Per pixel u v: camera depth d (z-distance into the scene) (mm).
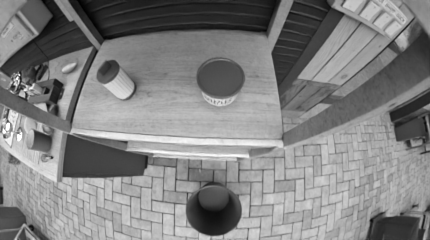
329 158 1236
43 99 384
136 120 374
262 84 405
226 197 1152
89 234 970
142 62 434
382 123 1337
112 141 616
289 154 1264
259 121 372
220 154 740
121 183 1182
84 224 1005
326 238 964
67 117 419
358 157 1218
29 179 1075
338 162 1217
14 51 250
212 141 359
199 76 333
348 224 981
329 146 1274
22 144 366
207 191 1170
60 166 366
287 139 335
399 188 997
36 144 299
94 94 402
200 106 385
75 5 278
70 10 277
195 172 1228
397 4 158
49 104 422
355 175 1157
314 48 521
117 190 1158
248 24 468
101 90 406
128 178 1199
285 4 324
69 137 432
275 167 1232
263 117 375
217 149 745
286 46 547
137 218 1087
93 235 974
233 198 948
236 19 451
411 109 920
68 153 420
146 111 382
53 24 331
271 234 1038
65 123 342
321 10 345
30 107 205
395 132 1274
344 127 174
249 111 380
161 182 1198
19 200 908
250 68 421
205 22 470
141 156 1111
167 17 443
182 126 369
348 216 1014
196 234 1053
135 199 1141
